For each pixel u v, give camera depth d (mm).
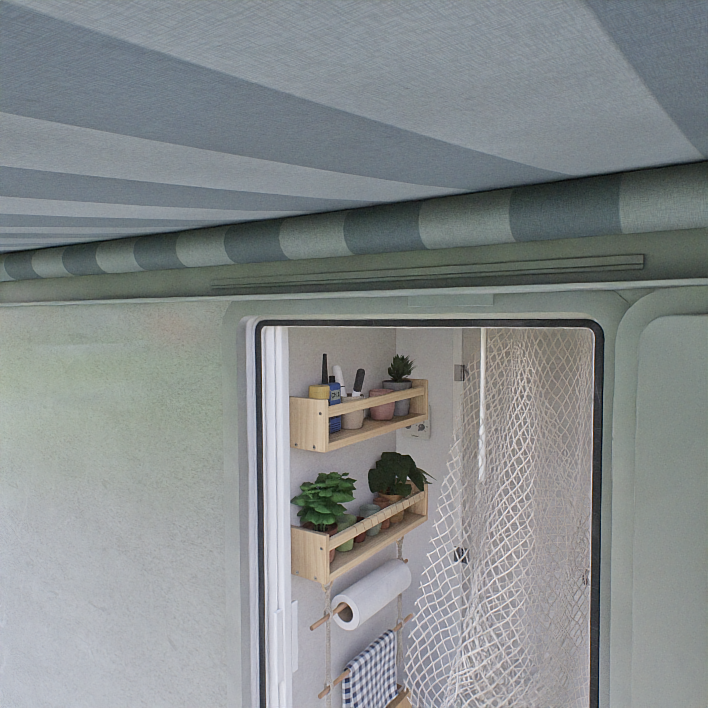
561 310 691
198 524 1078
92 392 1245
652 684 602
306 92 232
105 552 1249
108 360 1207
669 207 558
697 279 555
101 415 1231
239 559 1018
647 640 602
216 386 1032
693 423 567
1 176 382
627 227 591
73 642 1336
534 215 628
